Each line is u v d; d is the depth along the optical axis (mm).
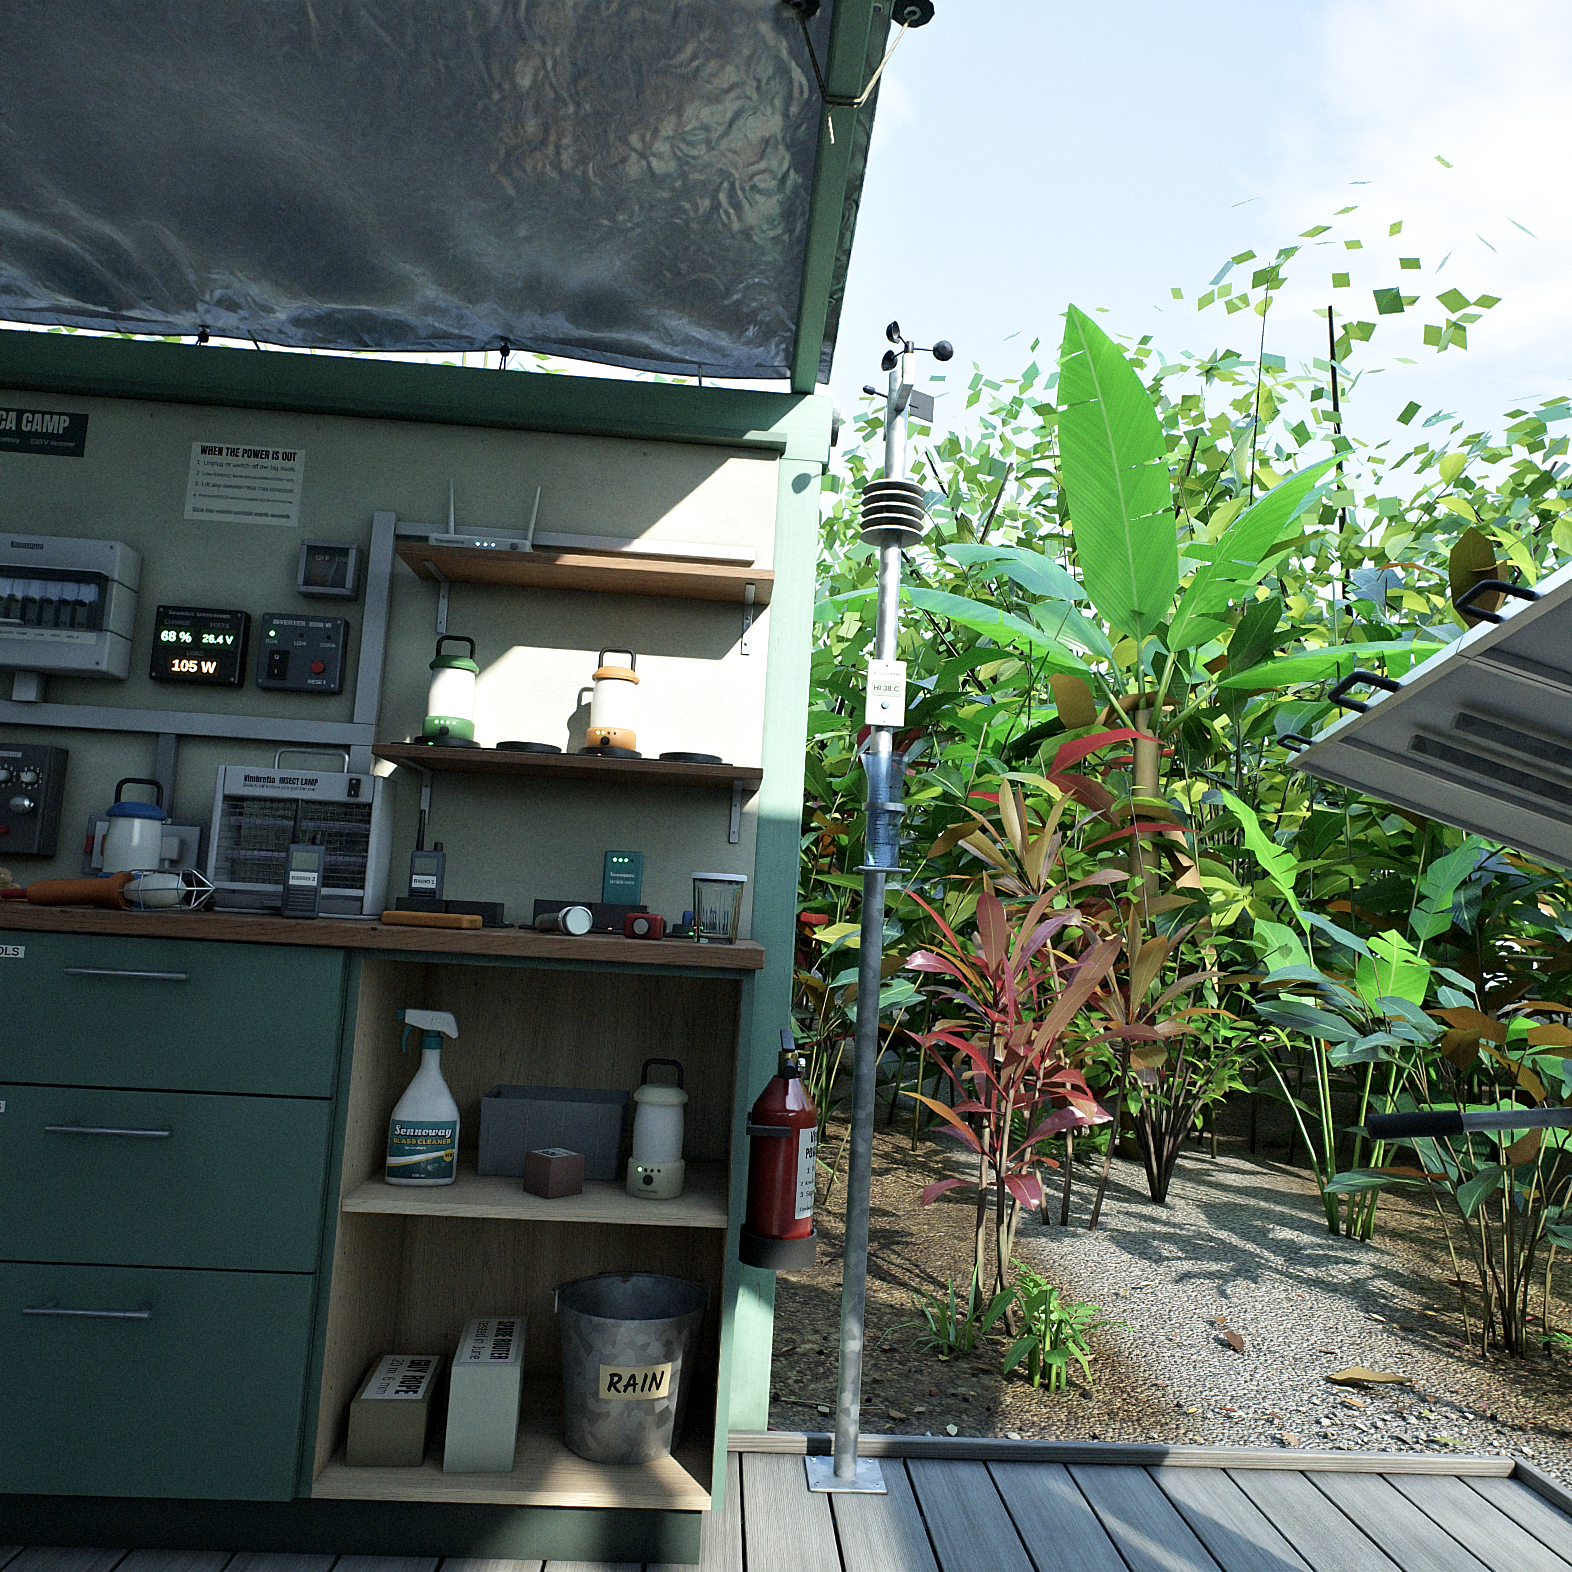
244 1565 1655
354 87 1767
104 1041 1701
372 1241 1905
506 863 2184
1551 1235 3297
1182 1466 2134
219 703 2182
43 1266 1664
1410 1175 3687
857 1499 1944
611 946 1743
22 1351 1651
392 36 1695
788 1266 1859
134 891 1759
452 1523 1709
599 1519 1721
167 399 2226
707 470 2285
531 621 2233
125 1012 1707
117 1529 1681
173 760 2148
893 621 2166
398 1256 2077
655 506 2271
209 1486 1648
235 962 1723
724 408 2320
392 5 1652
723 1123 2163
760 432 2259
